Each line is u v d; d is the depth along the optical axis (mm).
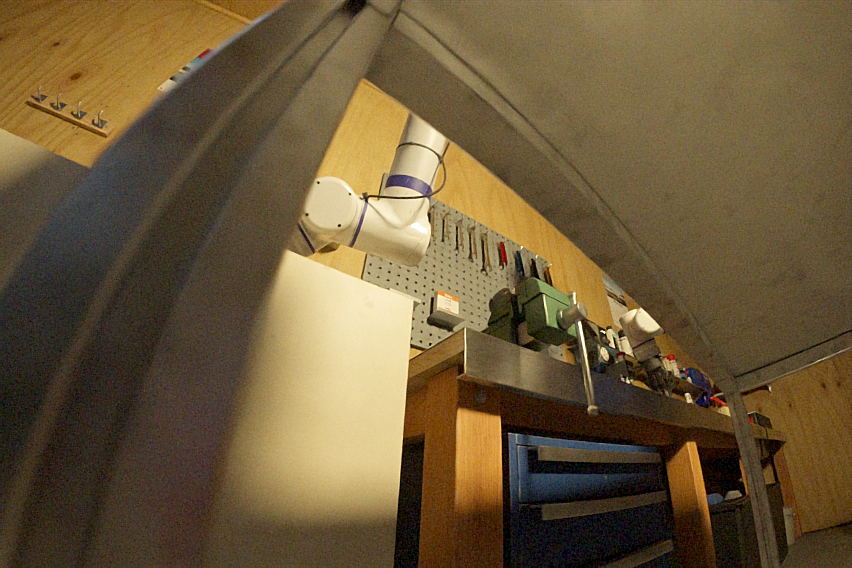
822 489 1577
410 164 660
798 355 577
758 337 510
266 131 72
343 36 114
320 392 395
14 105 666
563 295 646
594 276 2304
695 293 401
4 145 265
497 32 187
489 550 402
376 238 624
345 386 417
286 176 70
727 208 280
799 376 2068
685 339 429
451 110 195
